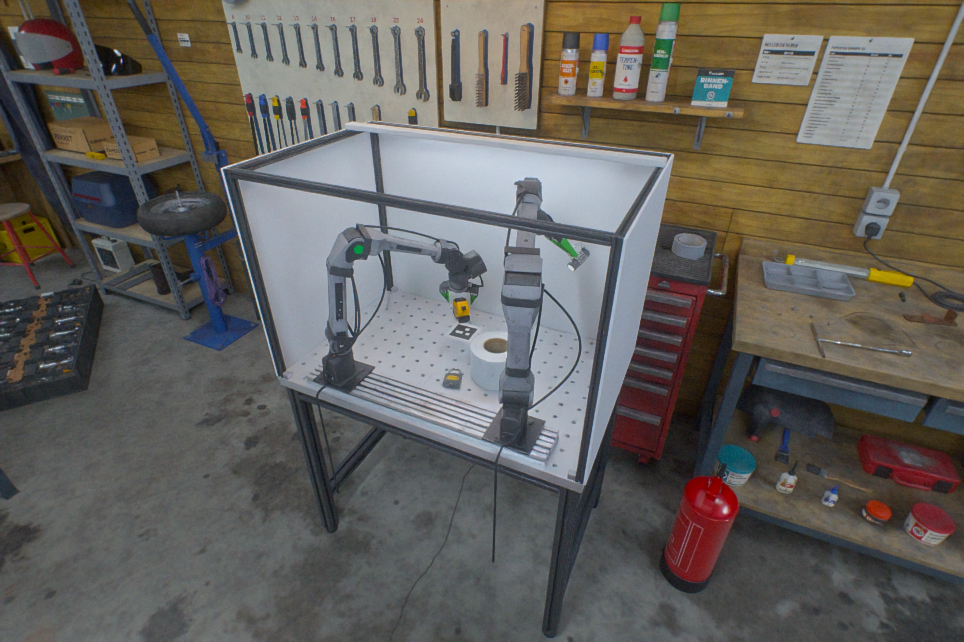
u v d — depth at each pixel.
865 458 1.943
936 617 1.676
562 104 1.810
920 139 1.609
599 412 1.099
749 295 1.707
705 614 1.681
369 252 1.294
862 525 1.741
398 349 1.648
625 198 1.428
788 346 1.459
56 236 4.052
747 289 1.742
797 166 1.782
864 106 1.620
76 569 1.804
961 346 1.462
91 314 3.017
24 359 2.612
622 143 1.984
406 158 1.669
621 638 1.617
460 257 1.427
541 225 0.914
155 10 2.604
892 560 1.680
